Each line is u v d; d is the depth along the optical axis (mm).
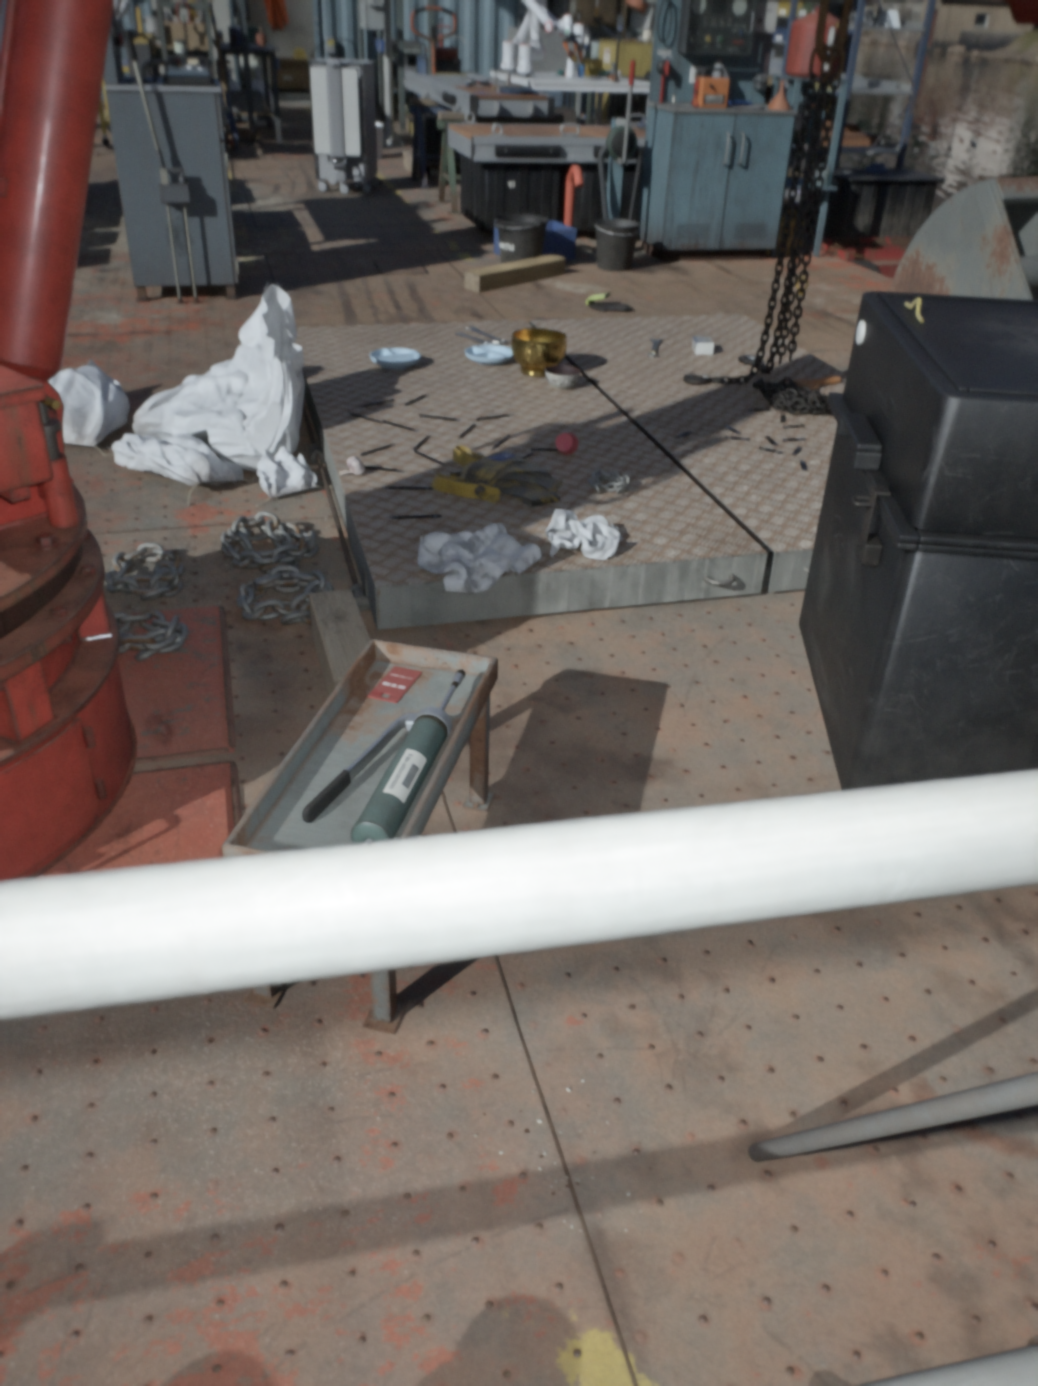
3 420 1543
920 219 7348
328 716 1790
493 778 2145
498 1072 1557
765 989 1708
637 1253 1338
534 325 4662
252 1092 1514
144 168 4977
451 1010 1650
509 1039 1608
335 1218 1362
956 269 3700
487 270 5731
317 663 2488
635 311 5461
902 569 1855
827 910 439
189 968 378
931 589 1856
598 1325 1263
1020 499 1759
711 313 5484
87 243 6417
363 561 2721
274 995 1656
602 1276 1312
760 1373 1225
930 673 1942
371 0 10169
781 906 425
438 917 393
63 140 1782
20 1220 1343
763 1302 1293
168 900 379
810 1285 1312
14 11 1692
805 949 1784
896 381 1964
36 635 1719
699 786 2147
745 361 4222
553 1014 1651
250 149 10484
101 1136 1447
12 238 1807
